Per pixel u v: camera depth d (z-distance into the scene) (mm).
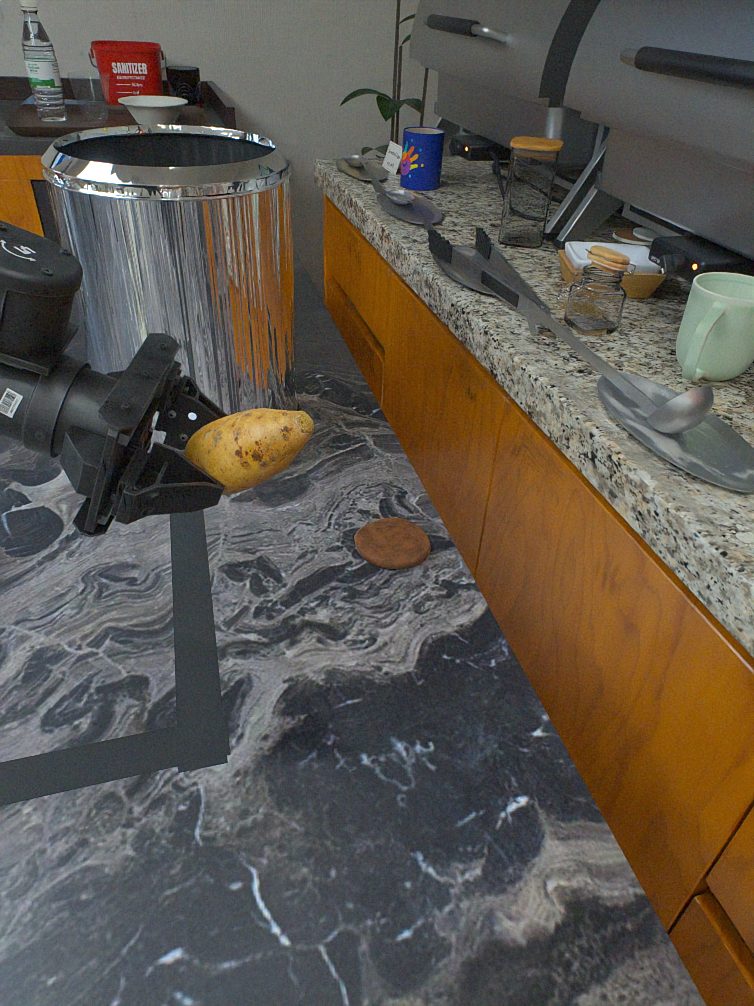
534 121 1141
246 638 574
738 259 788
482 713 524
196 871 425
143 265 625
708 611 581
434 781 478
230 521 697
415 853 438
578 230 1099
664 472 601
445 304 955
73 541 663
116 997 372
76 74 1820
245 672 546
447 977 385
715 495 576
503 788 476
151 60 1670
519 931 405
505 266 951
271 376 746
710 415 674
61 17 1747
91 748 488
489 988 382
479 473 978
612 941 404
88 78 1814
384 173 1478
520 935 404
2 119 1570
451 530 1119
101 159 734
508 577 933
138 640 568
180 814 453
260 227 652
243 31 1866
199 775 475
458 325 922
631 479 606
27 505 704
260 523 696
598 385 714
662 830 674
